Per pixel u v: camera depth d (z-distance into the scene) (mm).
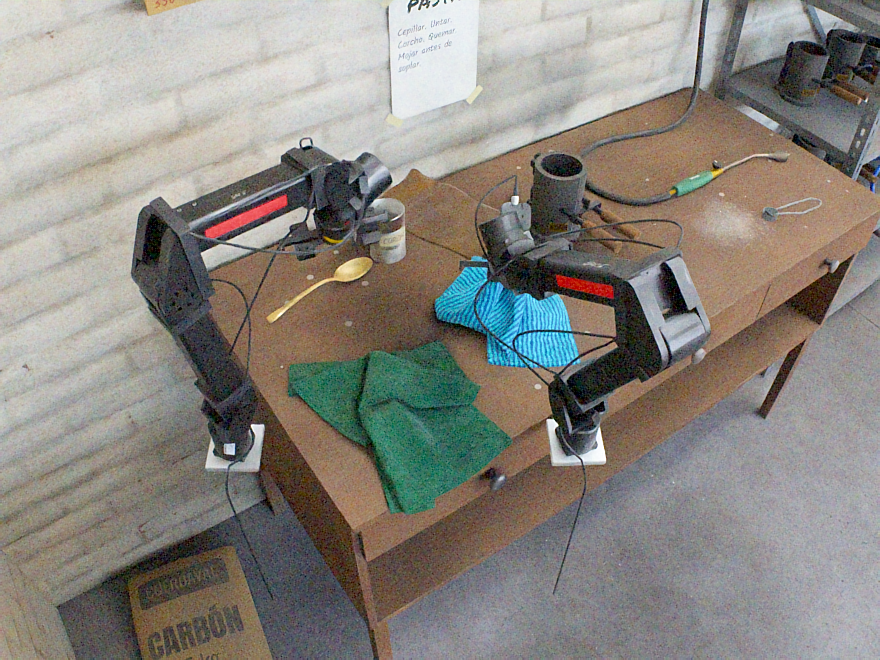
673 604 1889
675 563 1973
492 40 1550
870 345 2552
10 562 1585
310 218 1565
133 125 1196
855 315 2660
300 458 1220
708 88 2138
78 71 1082
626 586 1928
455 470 1148
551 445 1174
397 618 1865
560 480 1656
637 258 1512
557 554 1997
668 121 1904
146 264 876
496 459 1225
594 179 1705
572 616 1871
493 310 1351
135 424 1627
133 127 1198
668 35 1871
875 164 2500
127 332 1453
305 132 1426
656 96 2005
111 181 1236
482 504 1612
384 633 1505
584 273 935
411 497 1107
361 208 990
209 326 954
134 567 1937
